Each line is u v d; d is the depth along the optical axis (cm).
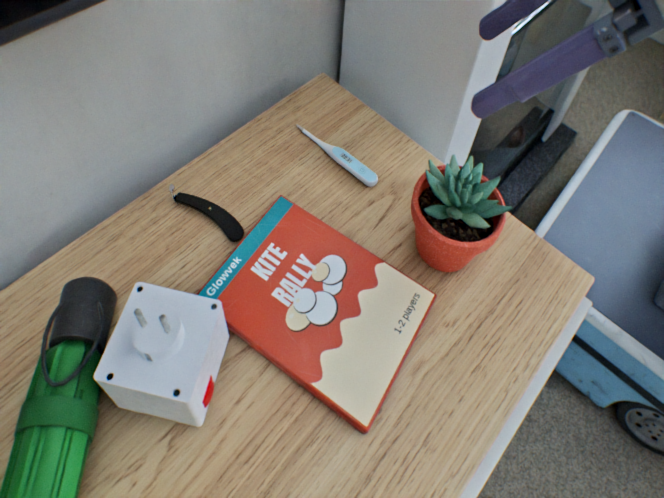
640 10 28.1
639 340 74.5
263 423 37.2
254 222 47.8
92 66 42.7
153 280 43.5
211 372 37.0
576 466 85.1
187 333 35.1
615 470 85.1
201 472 35.0
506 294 44.9
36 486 29.4
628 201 90.5
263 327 40.1
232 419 37.2
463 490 35.4
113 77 44.8
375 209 49.6
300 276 43.0
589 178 93.3
